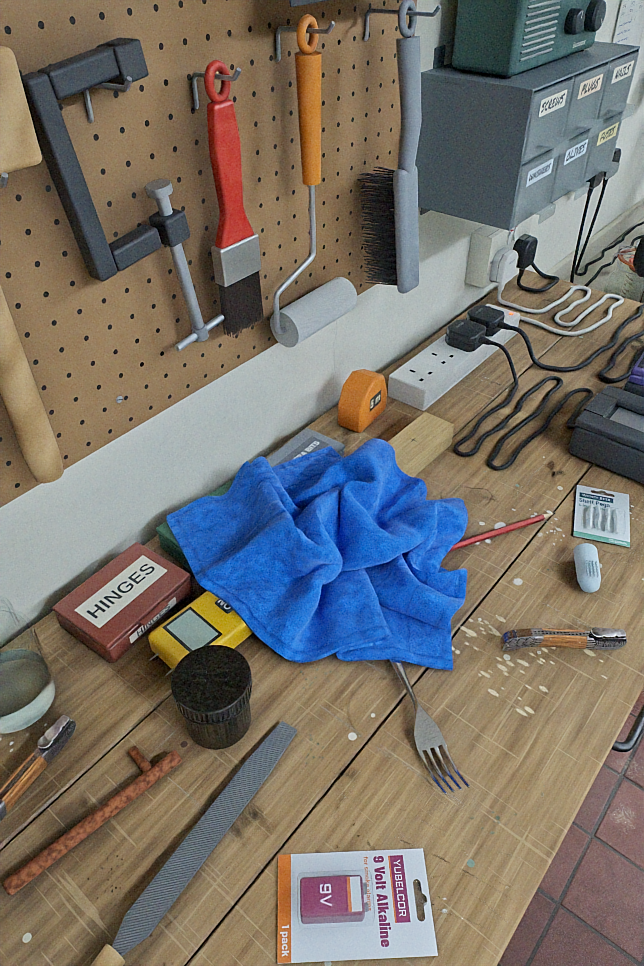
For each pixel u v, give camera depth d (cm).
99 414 64.8
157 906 49.5
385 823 54.9
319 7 65.3
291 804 56.0
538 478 86.1
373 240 82.4
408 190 77.0
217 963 47.9
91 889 51.4
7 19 45.1
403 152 74.6
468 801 56.2
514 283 127.0
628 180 166.2
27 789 57.0
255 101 64.0
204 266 67.4
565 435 92.6
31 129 43.1
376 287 97.9
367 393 90.0
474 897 50.9
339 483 77.8
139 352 65.5
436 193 92.4
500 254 114.5
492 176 86.3
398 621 68.9
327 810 55.7
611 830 141.4
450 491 84.3
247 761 58.1
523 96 79.2
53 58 48.4
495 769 58.1
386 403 98.4
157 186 56.3
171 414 76.0
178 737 60.4
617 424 84.7
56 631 69.0
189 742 60.1
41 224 52.7
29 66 47.4
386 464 78.9
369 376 90.9
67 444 63.3
